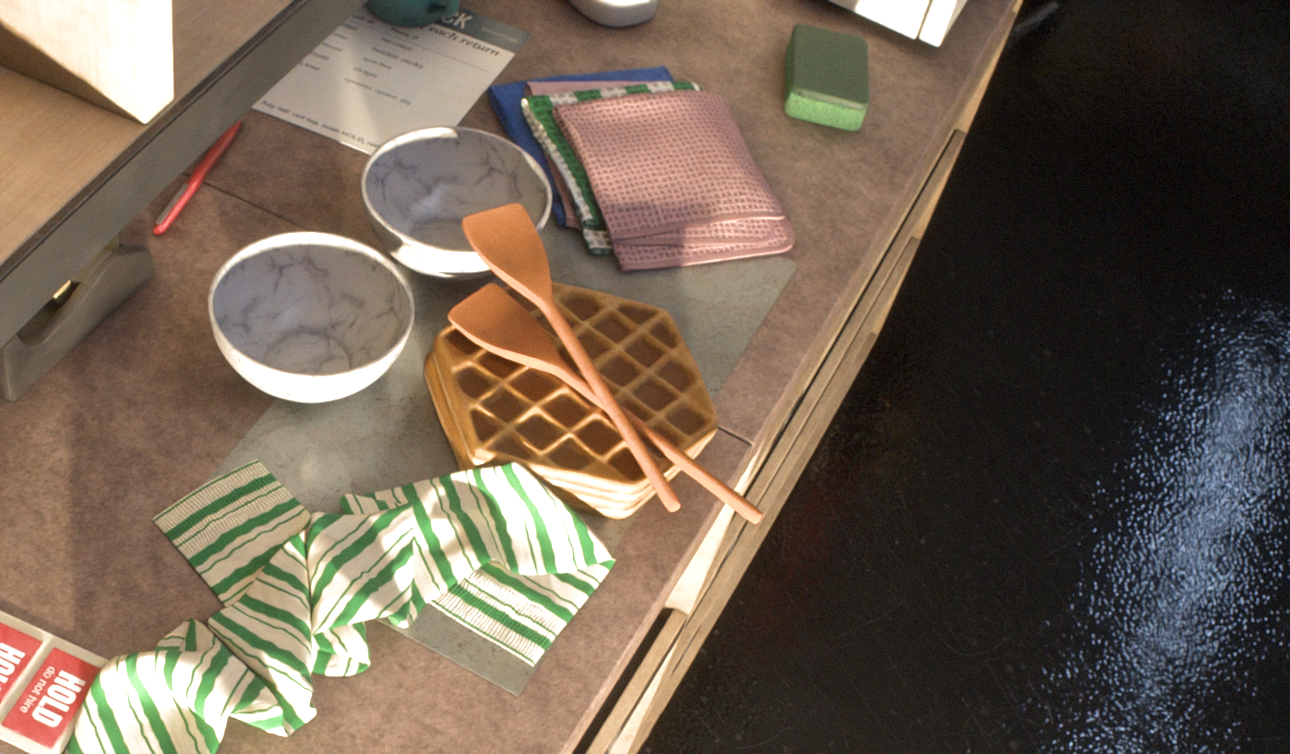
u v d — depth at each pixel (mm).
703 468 1017
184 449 1069
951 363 2349
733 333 1140
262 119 1239
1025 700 2049
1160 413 2324
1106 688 2064
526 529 1037
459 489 1049
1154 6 2907
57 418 1079
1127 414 2319
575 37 1311
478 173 1166
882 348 2357
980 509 2208
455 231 1176
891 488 2219
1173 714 2046
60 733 956
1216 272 2501
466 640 1000
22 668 978
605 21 1313
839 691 2046
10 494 1046
